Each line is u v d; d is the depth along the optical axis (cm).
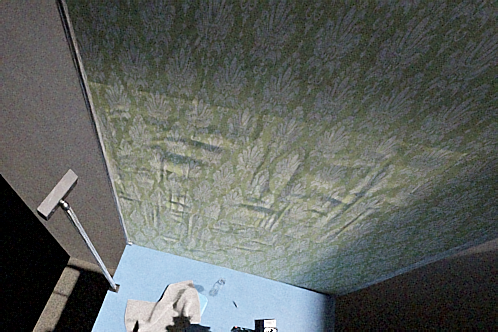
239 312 97.6
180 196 69.7
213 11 32.8
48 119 70.3
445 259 74.6
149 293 100.4
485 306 90.3
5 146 87.4
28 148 84.7
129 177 68.2
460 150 39.8
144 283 102.0
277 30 32.8
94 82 46.2
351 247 69.5
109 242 139.5
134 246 108.1
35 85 61.5
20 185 109.8
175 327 95.1
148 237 98.4
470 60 30.5
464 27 28.2
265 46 34.6
